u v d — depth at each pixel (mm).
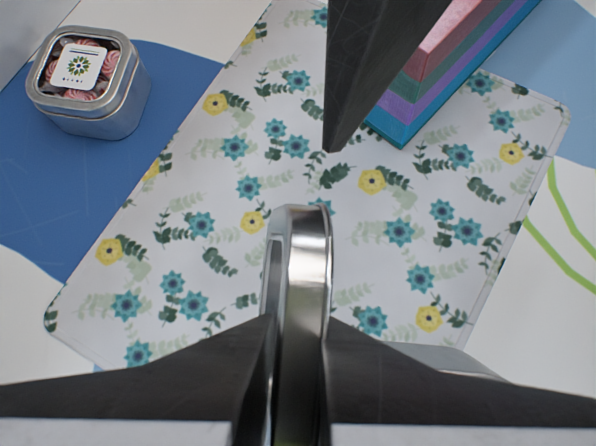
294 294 93
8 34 439
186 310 380
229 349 84
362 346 87
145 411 59
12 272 400
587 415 59
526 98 424
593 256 378
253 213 403
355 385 67
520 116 419
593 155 406
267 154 421
